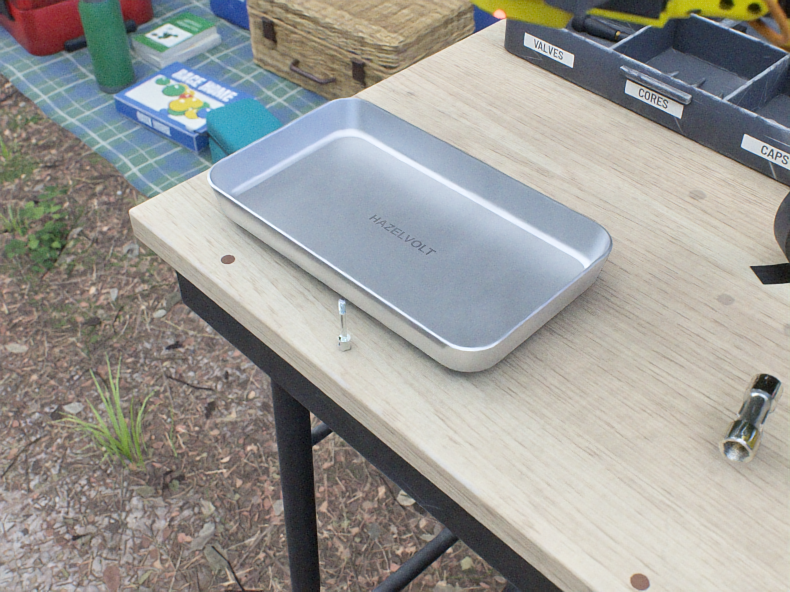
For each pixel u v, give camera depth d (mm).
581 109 756
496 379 556
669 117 727
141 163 2095
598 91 765
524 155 713
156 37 2401
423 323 573
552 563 479
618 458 515
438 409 540
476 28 2443
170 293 1806
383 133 699
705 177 692
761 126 674
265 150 672
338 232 634
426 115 751
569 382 554
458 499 519
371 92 775
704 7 363
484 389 551
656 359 566
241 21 2498
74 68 2384
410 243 625
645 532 483
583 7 319
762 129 674
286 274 621
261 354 634
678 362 565
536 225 631
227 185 658
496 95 771
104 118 2223
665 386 551
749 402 503
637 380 555
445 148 662
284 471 804
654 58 805
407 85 783
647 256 631
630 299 603
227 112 2020
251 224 621
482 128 738
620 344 575
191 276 643
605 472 509
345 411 581
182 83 2234
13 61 2405
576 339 578
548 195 678
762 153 683
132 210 670
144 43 2380
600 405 542
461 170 659
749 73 774
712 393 547
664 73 713
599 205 670
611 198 675
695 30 791
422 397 547
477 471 510
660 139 726
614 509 493
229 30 2515
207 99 2185
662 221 657
